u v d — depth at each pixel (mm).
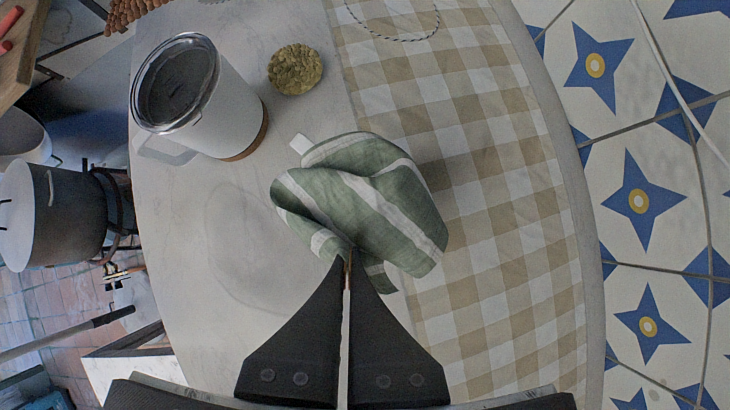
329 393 62
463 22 282
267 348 71
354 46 278
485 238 268
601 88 205
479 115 276
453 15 283
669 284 161
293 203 160
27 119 311
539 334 263
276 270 266
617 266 237
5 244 292
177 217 267
